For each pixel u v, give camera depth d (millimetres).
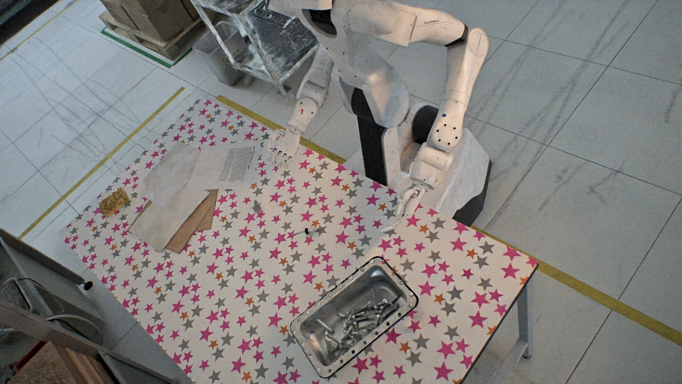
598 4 2858
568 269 2053
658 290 1902
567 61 2689
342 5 1363
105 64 4282
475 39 1435
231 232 1703
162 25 3812
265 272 1564
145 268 1732
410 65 3063
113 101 3900
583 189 2235
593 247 2073
